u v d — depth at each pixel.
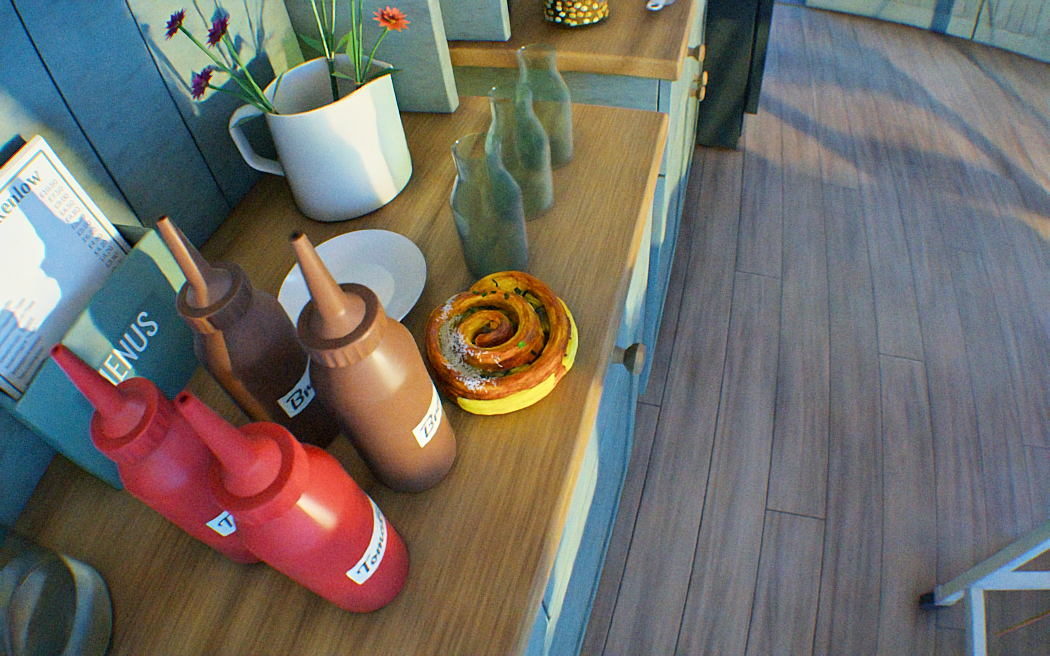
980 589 0.846
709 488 1.261
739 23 1.624
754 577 1.123
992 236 1.648
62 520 0.369
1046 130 2.020
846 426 1.310
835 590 1.078
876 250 1.654
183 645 0.310
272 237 0.547
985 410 1.277
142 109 0.442
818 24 2.672
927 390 1.339
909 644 0.977
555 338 0.402
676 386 1.436
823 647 1.010
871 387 1.367
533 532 0.346
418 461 0.339
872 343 1.448
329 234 0.539
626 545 1.202
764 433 1.328
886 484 1.205
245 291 0.298
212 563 0.345
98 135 0.404
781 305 1.559
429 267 0.496
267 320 0.314
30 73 0.328
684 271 1.670
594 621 1.107
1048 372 1.311
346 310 0.265
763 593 1.099
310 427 0.369
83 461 0.346
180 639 0.312
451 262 0.497
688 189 1.896
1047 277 1.517
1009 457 1.187
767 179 1.899
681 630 1.075
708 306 1.582
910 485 1.193
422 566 0.338
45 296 0.338
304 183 0.517
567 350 0.403
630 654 1.057
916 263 1.607
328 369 0.277
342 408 0.284
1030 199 1.747
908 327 1.466
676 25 0.757
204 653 0.307
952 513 1.132
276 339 0.317
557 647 0.660
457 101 0.653
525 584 0.326
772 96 2.232
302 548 0.235
